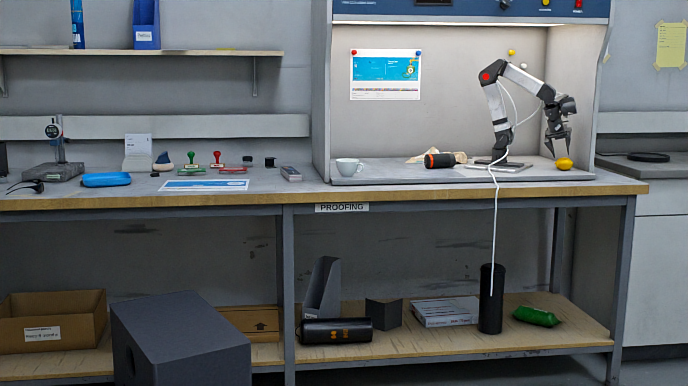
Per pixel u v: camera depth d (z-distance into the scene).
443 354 2.666
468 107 3.095
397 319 2.888
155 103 2.982
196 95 3.001
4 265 3.030
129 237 3.085
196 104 3.008
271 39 2.998
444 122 3.093
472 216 3.304
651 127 3.290
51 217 2.346
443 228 3.294
